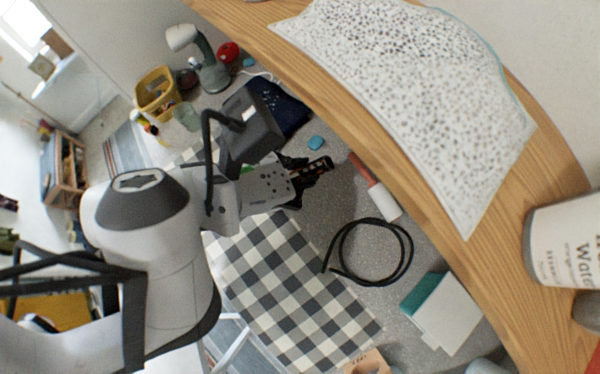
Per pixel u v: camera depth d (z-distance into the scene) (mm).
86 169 1630
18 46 592
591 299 61
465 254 110
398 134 131
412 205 129
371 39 132
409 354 423
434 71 111
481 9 146
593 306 55
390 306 471
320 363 430
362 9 126
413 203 126
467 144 103
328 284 495
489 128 97
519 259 105
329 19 140
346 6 131
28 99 979
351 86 144
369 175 544
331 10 138
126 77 544
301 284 497
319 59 154
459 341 340
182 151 619
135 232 110
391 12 123
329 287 492
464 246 112
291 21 164
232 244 530
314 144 584
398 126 130
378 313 467
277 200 304
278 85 668
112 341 103
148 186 133
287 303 482
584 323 58
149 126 594
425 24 130
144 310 113
